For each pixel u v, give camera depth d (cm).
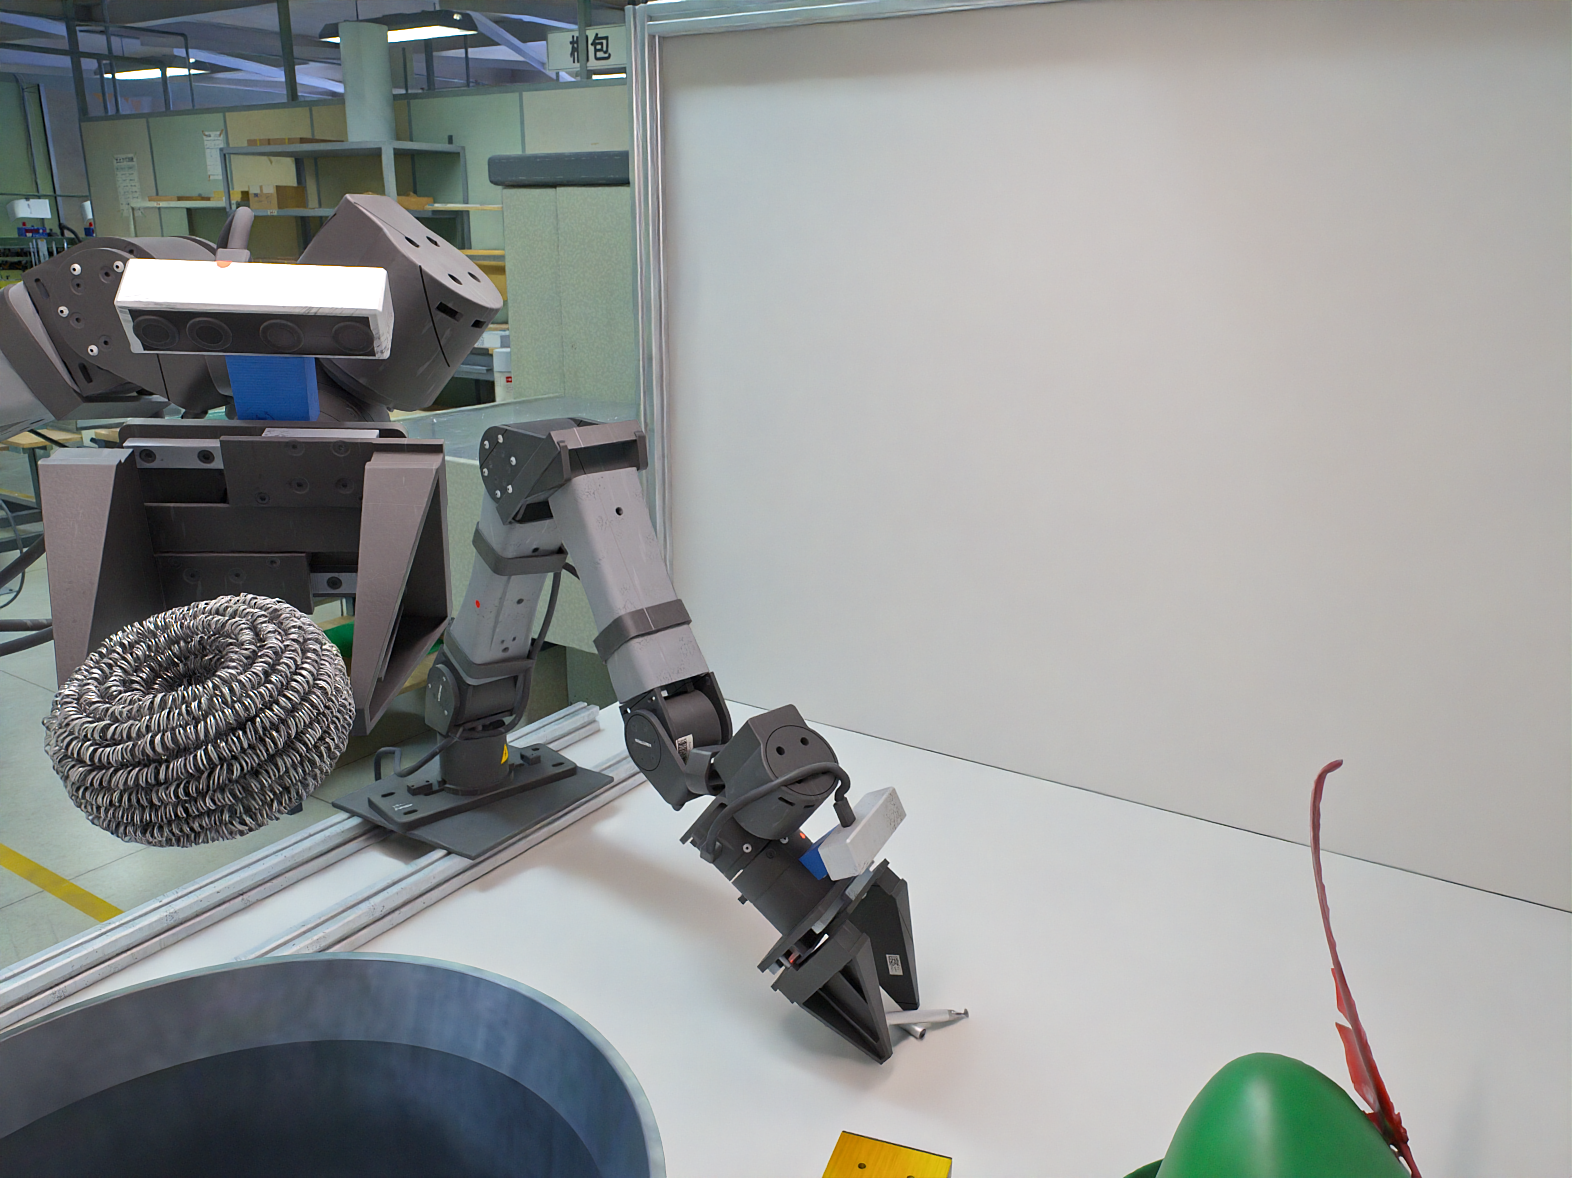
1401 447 104.1
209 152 813.9
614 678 91.2
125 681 37.4
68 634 39.3
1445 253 99.0
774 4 123.1
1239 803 119.2
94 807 34.7
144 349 44.3
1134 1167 76.5
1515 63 93.6
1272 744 116.0
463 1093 55.5
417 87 1431.0
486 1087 54.9
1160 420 114.5
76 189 1287.3
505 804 115.5
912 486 130.2
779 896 84.8
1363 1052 66.8
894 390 128.7
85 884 264.6
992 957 98.3
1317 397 106.7
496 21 1038.2
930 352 125.4
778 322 134.3
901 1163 73.2
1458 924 103.6
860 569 136.2
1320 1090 64.0
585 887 108.1
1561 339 96.2
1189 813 122.2
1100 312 115.1
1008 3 111.9
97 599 40.0
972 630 130.5
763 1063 85.6
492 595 103.1
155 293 43.0
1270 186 104.7
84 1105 52.5
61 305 50.0
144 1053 54.0
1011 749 131.3
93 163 892.4
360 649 40.6
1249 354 108.9
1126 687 122.6
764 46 127.3
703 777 85.0
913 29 118.3
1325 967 97.4
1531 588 101.4
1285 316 106.5
